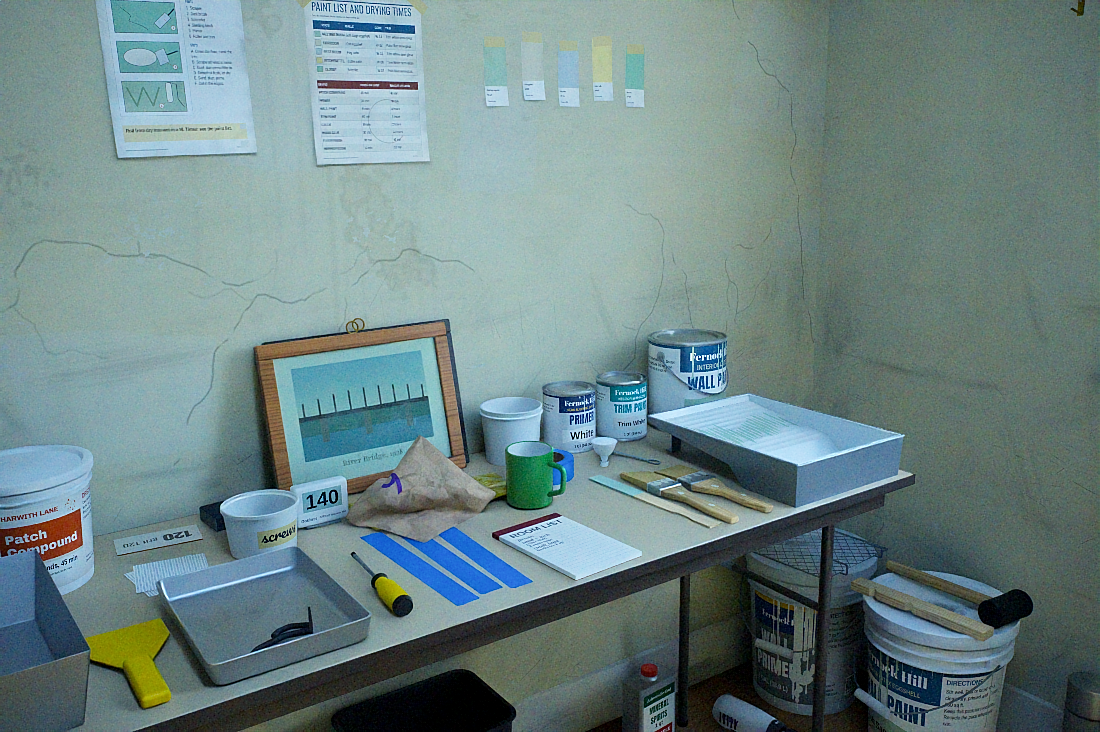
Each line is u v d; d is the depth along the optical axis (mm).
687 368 1978
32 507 1274
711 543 1471
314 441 1664
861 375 2365
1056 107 1885
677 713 2304
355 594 1315
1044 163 1920
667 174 2097
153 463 1585
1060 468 1983
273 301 1651
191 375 1595
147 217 1512
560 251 1972
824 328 2439
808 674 2255
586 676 2214
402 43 1698
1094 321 1883
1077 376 1926
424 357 1787
